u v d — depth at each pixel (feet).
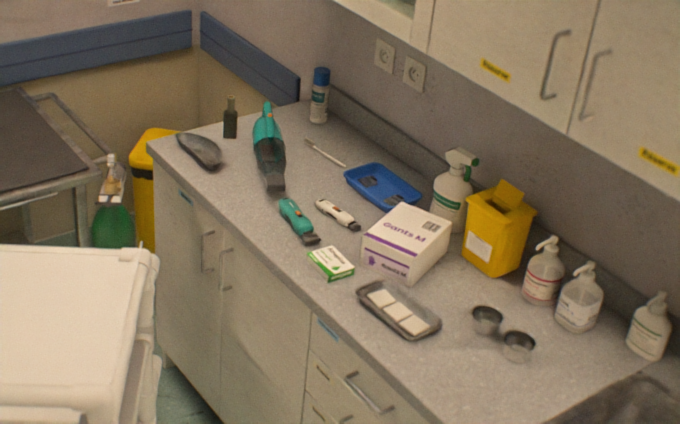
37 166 9.063
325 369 7.500
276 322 7.961
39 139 9.480
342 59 9.481
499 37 6.138
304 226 7.801
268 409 8.558
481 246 7.570
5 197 8.650
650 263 7.051
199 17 11.645
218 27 11.183
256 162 8.816
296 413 8.125
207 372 9.476
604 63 5.518
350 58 9.368
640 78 5.345
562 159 7.474
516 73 6.103
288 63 10.305
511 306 7.336
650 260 7.043
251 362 8.576
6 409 6.316
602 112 5.628
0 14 10.123
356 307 7.176
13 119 9.770
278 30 10.285
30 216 11.084
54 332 6.976
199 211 8.590
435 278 7.556
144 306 8.112
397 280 7.463
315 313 7.248
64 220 11.936
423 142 8.809
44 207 11.661
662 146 5.351
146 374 8.565
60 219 11.892
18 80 10.543
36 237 11.809
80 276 7.540
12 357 6.726
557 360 6.858
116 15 10.955
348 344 6.977
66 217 11.932
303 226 7.799
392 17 6.950
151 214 11.544
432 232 7.569
